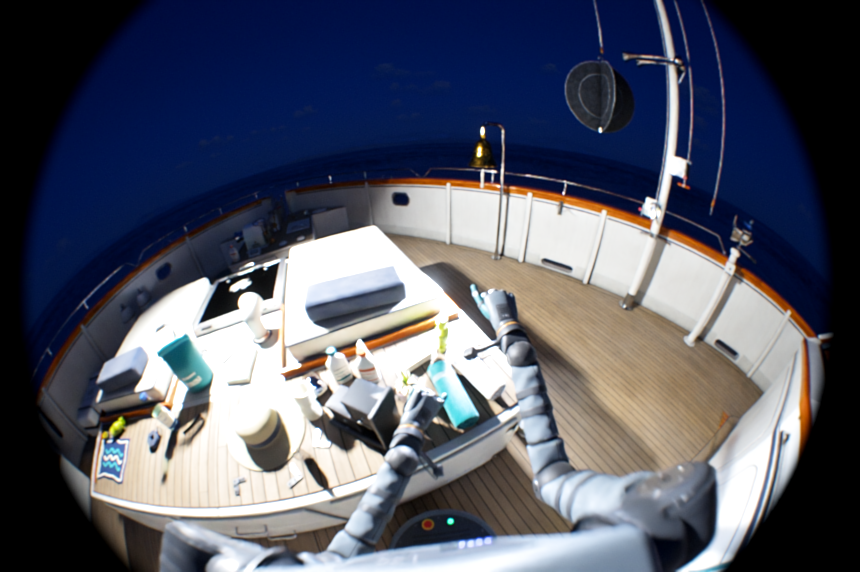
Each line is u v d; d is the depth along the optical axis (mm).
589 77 1070
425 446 636
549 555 54
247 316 949
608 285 2167
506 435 820
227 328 1115
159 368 679
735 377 883
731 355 1039
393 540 599
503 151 2152
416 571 60
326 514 605
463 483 954
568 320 1882
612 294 2127
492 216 2765
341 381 828
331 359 772
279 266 1591
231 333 1073
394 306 1031
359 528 256
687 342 1395
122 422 419
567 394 1310
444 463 657
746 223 657
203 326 1040
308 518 538
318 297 939
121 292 1370
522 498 842
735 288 967
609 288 2170
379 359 938
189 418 613
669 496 64
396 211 3487
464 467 838
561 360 1545
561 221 2266
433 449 631
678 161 1031
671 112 879
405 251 3162
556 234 2373
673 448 766
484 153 2009
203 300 1323
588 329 1764
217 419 645
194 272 2623
